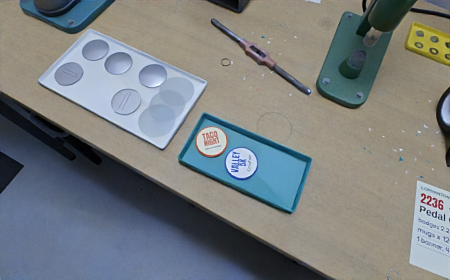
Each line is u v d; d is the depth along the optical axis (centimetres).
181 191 43.0
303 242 40.0
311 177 44.4
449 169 45.4
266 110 49.7
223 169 44.4
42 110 48.9
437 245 40.0
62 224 125.7
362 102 49.0
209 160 45.1
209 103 50.2
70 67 52.5
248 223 41.1
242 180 43.7
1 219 126.0
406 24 60.1
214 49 55.8
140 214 128.4
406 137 47.9
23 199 130.2
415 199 43.1
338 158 45.9
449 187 44.0
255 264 119.9
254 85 52.1
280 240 40.1
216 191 43.1
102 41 55.3
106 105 49.3
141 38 56.8
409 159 46.0
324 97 51.2
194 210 129.7
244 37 57.4
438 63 55.4
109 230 125.0
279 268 119.4
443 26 60.2
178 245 122.8
